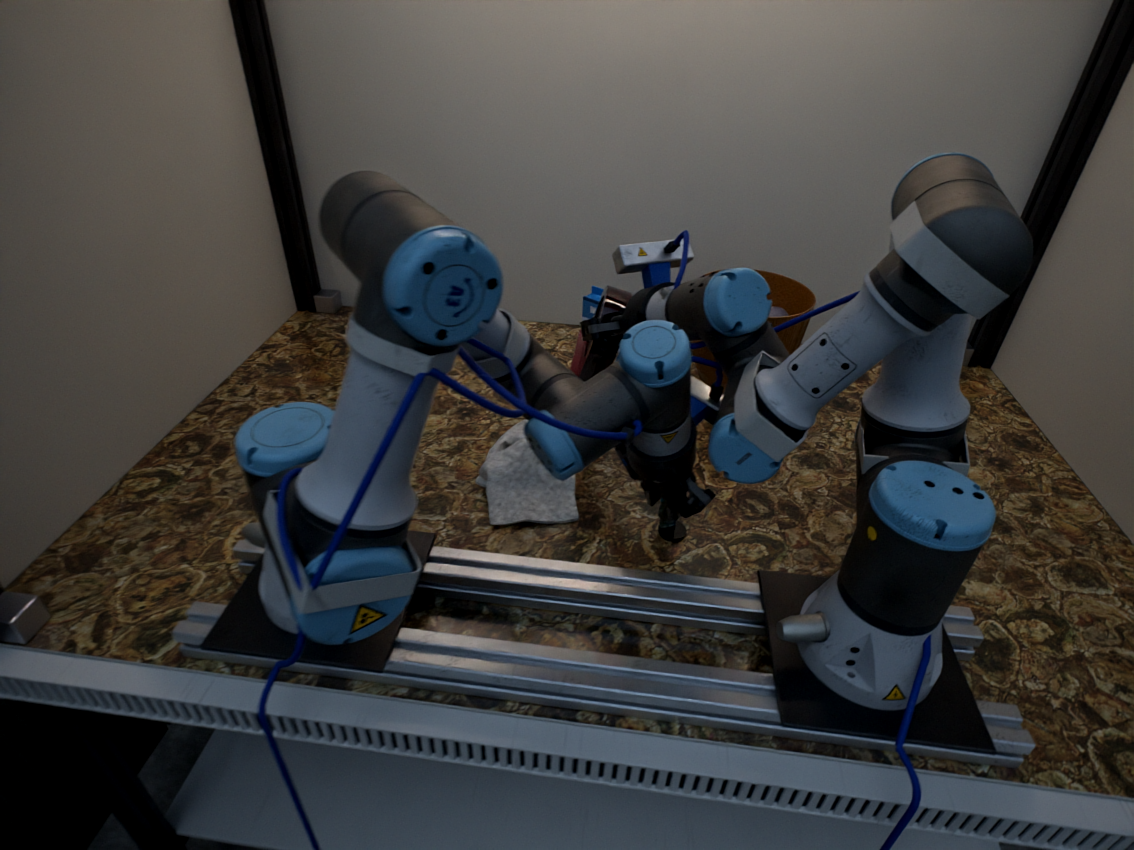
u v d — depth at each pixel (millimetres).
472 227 1216
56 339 769
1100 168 963
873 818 600
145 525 820
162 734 1305
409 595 512
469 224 1213
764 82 1023
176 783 1293
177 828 1020
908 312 458
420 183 1182
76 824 1111
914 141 1043
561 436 550
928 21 953
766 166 1092
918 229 435
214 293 1053
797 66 1005
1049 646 707
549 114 1089
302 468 526
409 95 1100
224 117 1037
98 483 853
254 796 1061
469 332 426
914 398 583
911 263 438
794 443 528
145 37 861
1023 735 581
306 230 1247
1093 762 604
